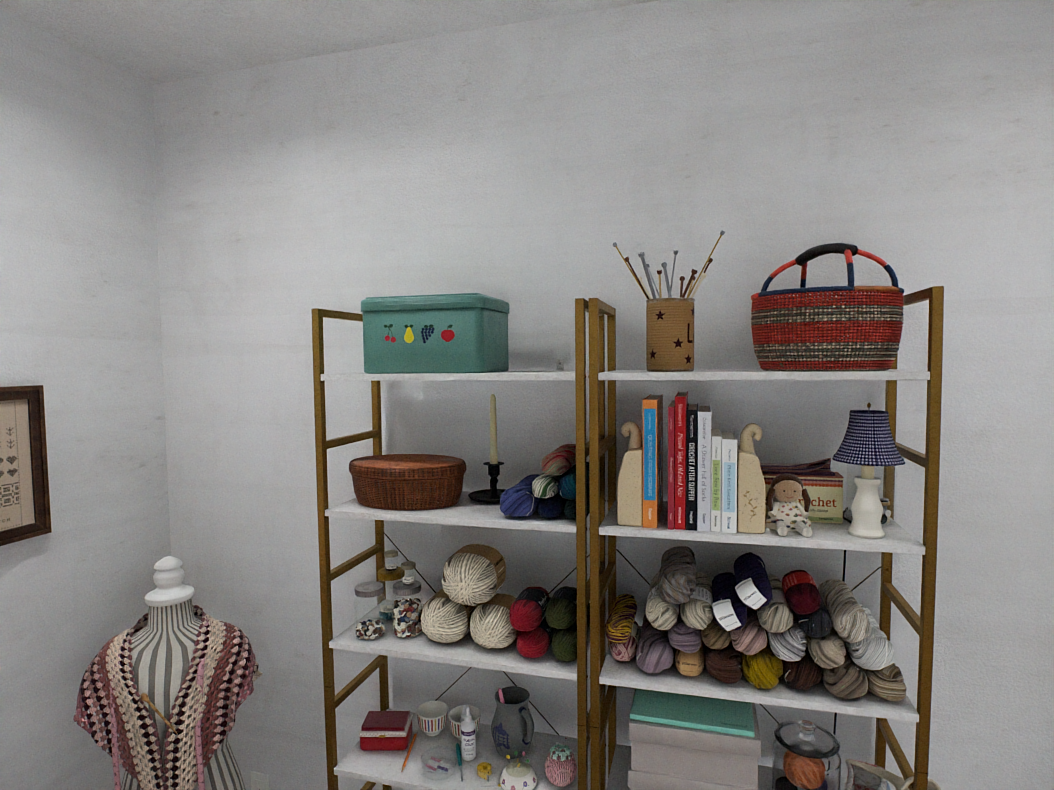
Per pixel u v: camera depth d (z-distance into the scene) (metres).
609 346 1.609
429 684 1.883
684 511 1.330
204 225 2.011
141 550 2.008
